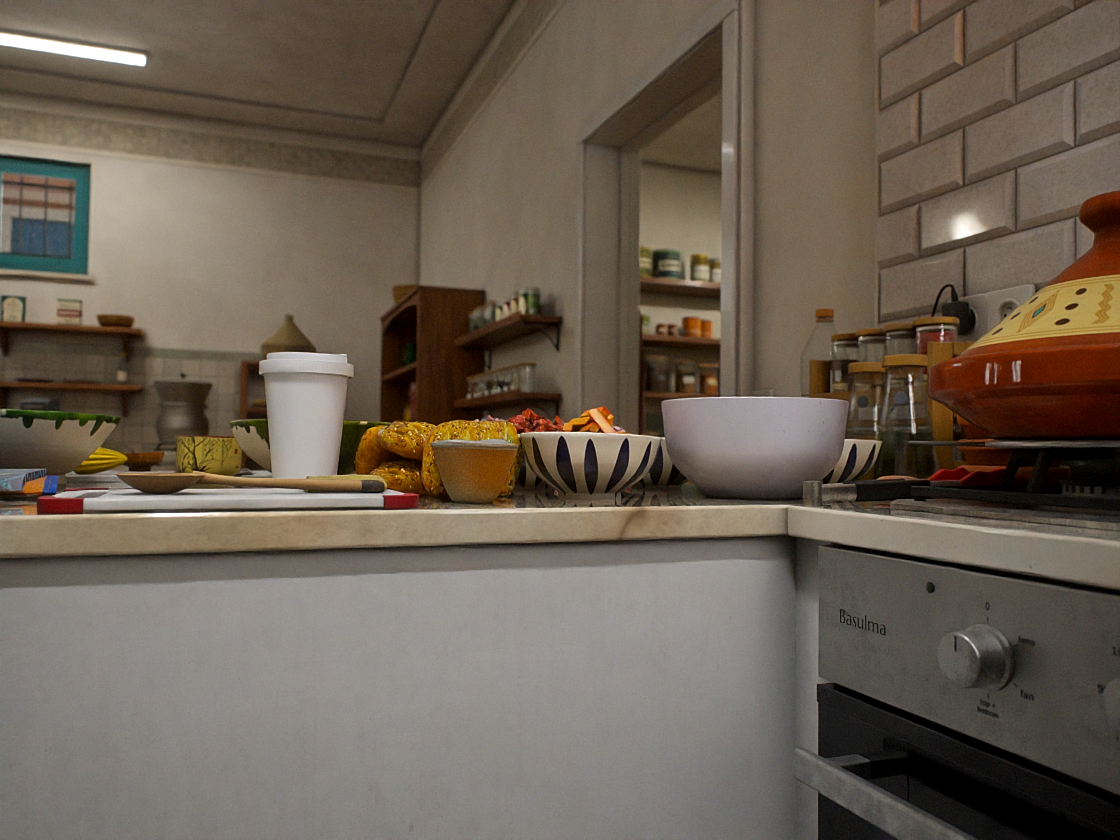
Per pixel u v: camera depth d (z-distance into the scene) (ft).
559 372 10.445
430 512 2.325
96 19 13.342
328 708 2.252
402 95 15.896
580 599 2.509
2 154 15.922
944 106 4.841
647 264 15.102
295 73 15.195
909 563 2.216
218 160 17.155
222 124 17.207
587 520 2.484
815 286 6.059
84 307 16.265
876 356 5.333
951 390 2.302
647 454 2.869
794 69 6.346
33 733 2.016
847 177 5.767
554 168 10.771
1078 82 4.079
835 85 5.905
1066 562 1.804
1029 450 2.614
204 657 2.150
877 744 2.309
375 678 2.296
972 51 4.662
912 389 4.234
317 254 17.796
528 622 2.451
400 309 14.766
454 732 2.368
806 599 2.722
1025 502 2.216
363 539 2.259
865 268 5.582
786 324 6.367
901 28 5.167
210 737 2.150
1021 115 4.360
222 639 2.165
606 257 9.851
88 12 13.128
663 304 15.995
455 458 2.558
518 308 10.661
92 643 2.063
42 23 13.491
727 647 2.678
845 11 5.824
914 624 2.194
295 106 16.677
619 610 2.552
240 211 17.287
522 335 11.629
